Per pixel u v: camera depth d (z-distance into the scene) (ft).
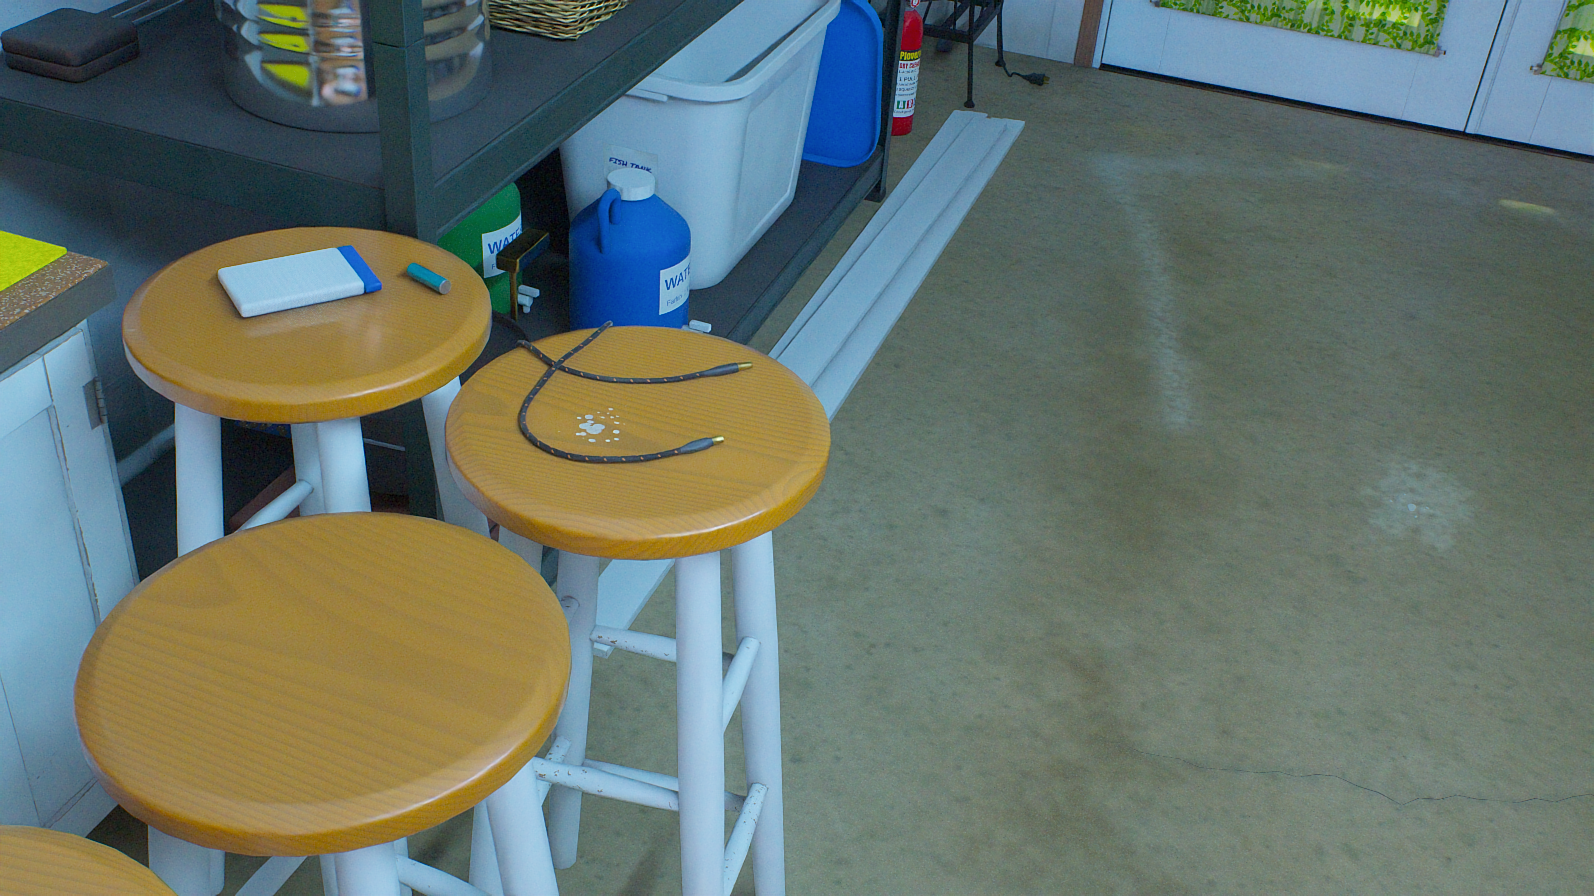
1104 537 8.318
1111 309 10.362
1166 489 8.719
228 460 7.664
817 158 10.977
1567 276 11.223
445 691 3.582
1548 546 8.536
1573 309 10.816
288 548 3.952
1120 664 7.505
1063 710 7.219
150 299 4.878
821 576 7.885
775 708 5.451
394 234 5.340
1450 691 7.518
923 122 12.691
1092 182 11.974
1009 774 6.866
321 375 4.600
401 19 5.014
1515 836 6.785
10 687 5.257
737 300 9.303
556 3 6.541
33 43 5.907
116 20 6.129
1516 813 6.897
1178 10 13.492
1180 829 6.677
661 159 8.855
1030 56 14.080
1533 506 8.838
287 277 4.956
